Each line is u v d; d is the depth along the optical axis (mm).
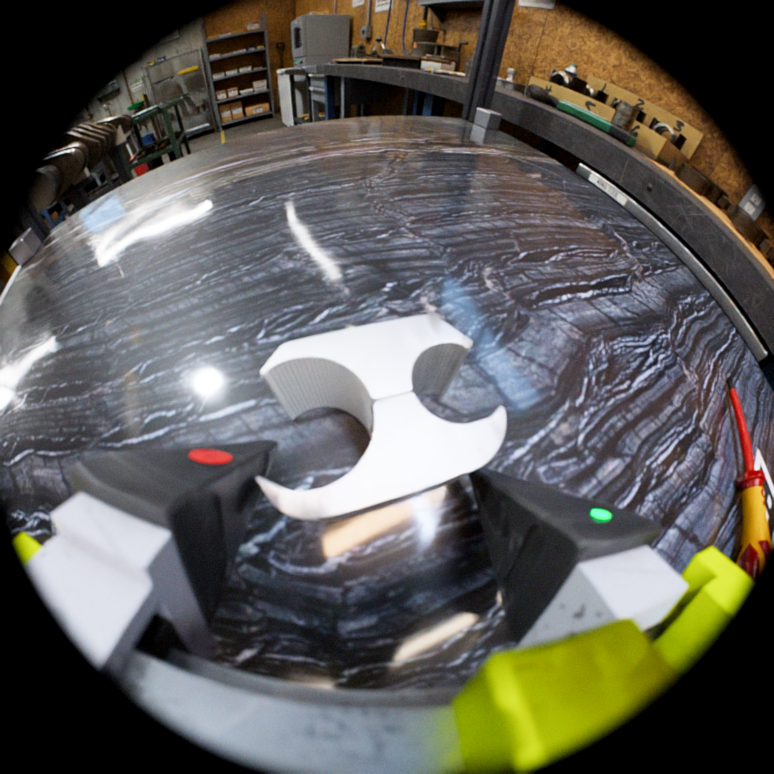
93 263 164
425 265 169
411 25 998
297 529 96
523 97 447
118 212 210
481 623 83
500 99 415
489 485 80
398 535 99
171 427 109
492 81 343
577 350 148
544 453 118
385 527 100
